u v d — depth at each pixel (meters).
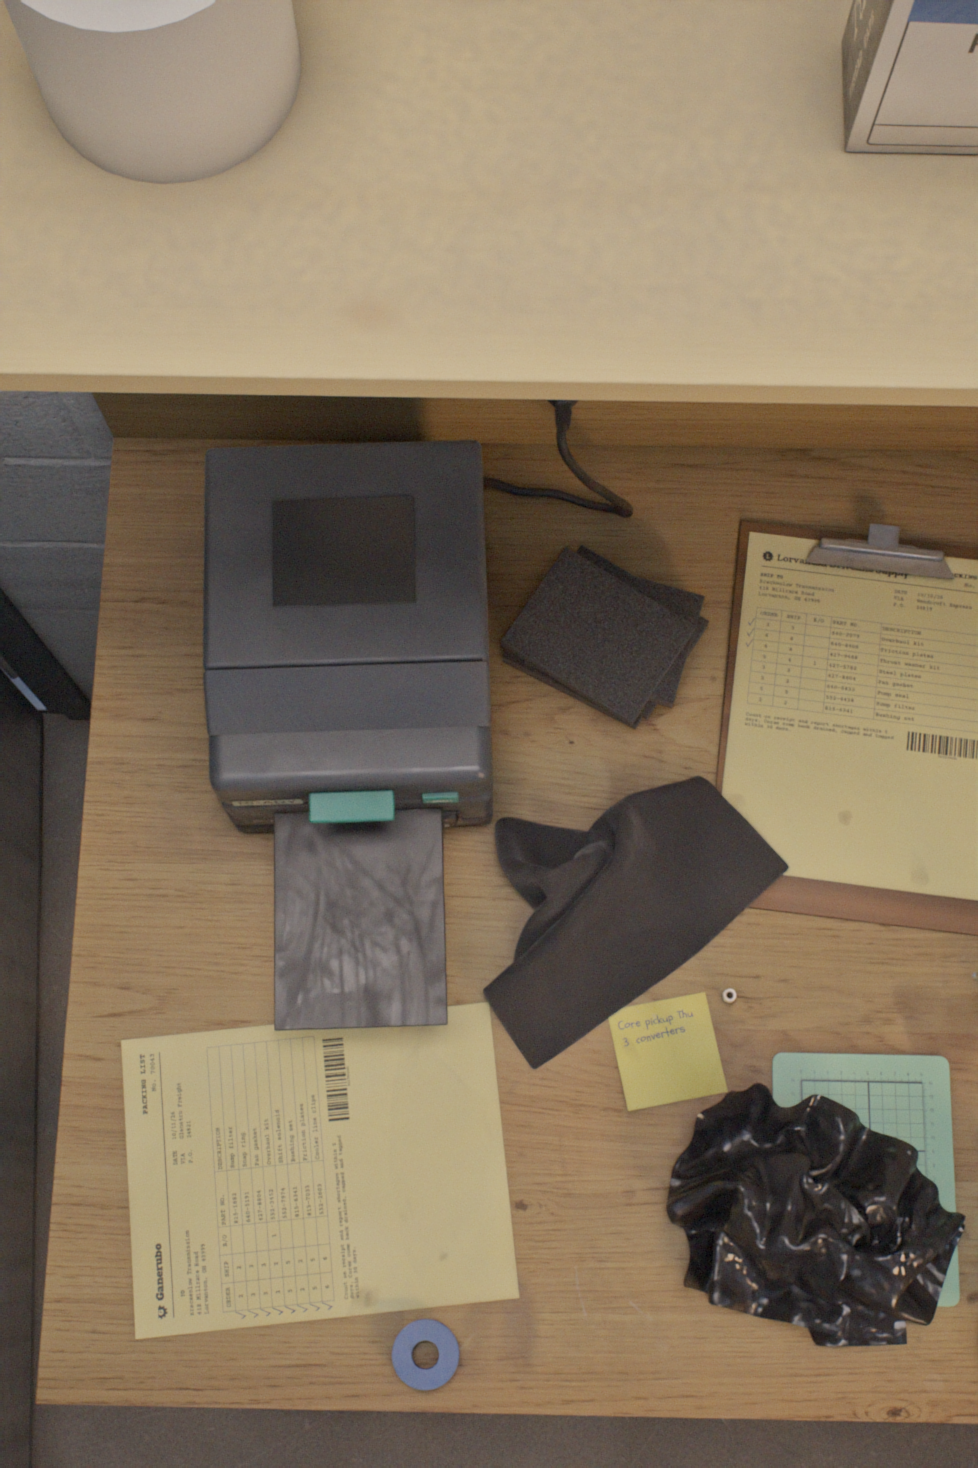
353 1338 1.315
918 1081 1.359
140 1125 1.355
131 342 0.778
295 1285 1.324
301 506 1.293
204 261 0.788
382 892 1.323
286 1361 1.311
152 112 0.747
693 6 0.821
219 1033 1.373
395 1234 1.334
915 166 0.799
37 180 0.799
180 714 1.440
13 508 1.681
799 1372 1.308
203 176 0.797
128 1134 1.354
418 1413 2.128
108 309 0.782
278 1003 1.302
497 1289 1.323
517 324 0.779
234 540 1.287
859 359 0.774
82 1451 2.118
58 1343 1.315
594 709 1.440
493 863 1.408
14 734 2.188
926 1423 2.123
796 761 1.424
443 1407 1.303
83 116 0.761
